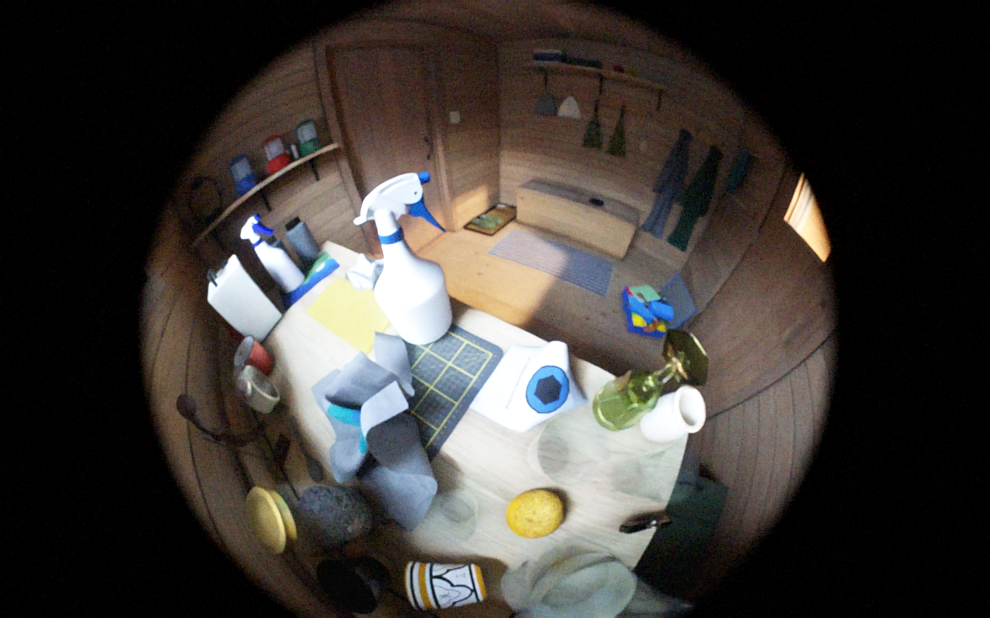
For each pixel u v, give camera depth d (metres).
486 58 0.937
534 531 0.185
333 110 0.568
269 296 0.504
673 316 1.187
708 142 0.694
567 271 1.760
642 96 0.772
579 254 1.907
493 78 1.189
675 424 0.200
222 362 0.279
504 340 0.384
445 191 1.782
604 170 1.590
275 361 0.361
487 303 1.575
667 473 0.225
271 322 0.399
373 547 0.180
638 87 0.716
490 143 1.818
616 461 0.254
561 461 0.264
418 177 0.207
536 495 0.220
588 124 1.294
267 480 0.184
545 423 0.299
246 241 0.599
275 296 0.499
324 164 0.776
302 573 0.079
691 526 0.290
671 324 1.261
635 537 0.174
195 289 0.265
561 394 0.273
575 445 0.276
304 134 0.548
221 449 0.135
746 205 0.608
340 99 0.586
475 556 0.186
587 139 1.381
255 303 0.338
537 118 1.480
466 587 0.124
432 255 1.946
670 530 0.311
